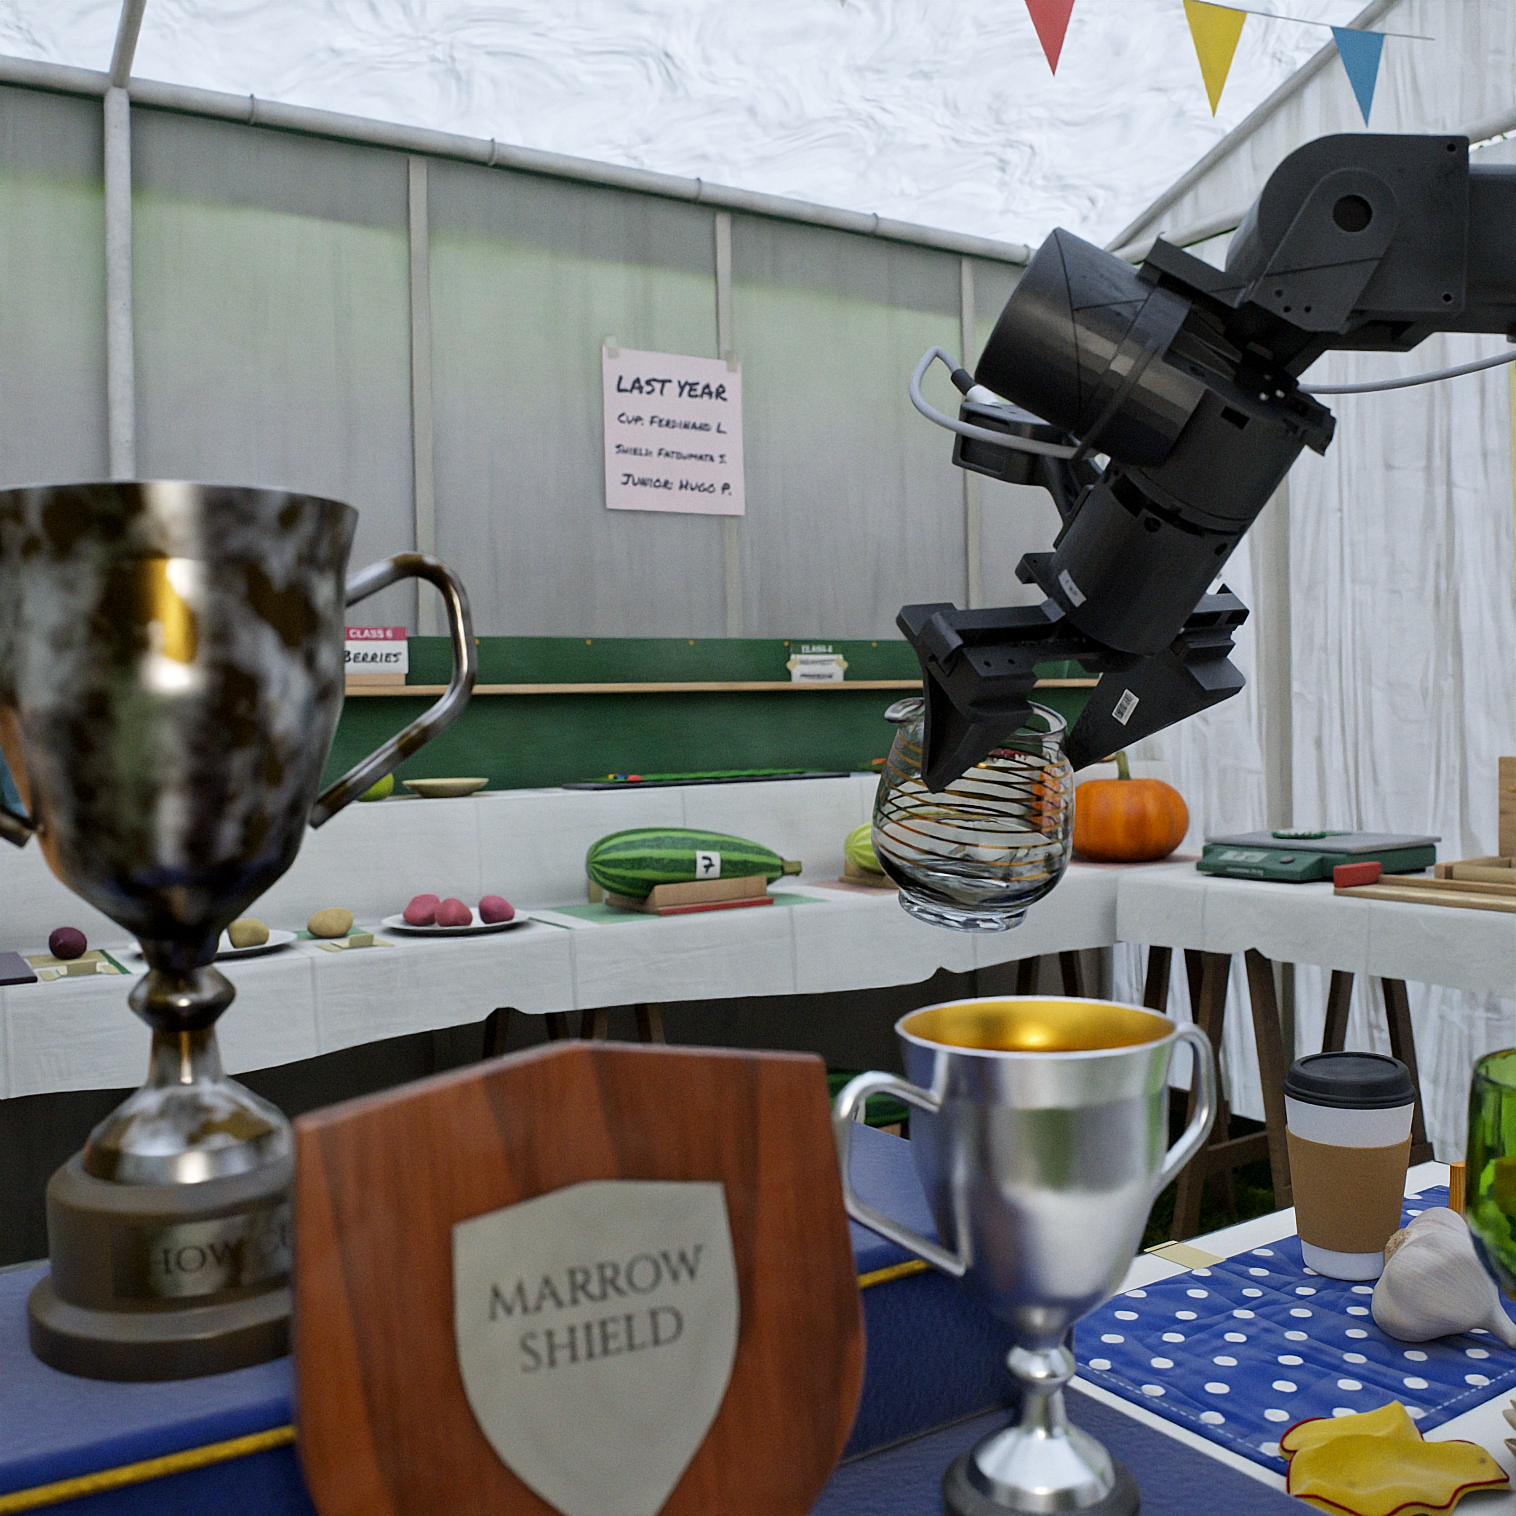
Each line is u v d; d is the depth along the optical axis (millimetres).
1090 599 552
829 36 2496
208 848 402
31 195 2208
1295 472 2950
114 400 2248
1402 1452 542
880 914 2385
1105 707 646
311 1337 289
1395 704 2784
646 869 2233
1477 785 2644
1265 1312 706
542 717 2573
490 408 2620
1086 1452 396
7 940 1940
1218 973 2500
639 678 2674
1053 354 506
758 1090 336
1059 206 3141
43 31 2140
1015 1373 397
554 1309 308
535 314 2666
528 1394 303
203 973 428
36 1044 1722
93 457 2267
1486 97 2563
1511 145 2532
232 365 2378
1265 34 2735
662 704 2700
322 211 2456
